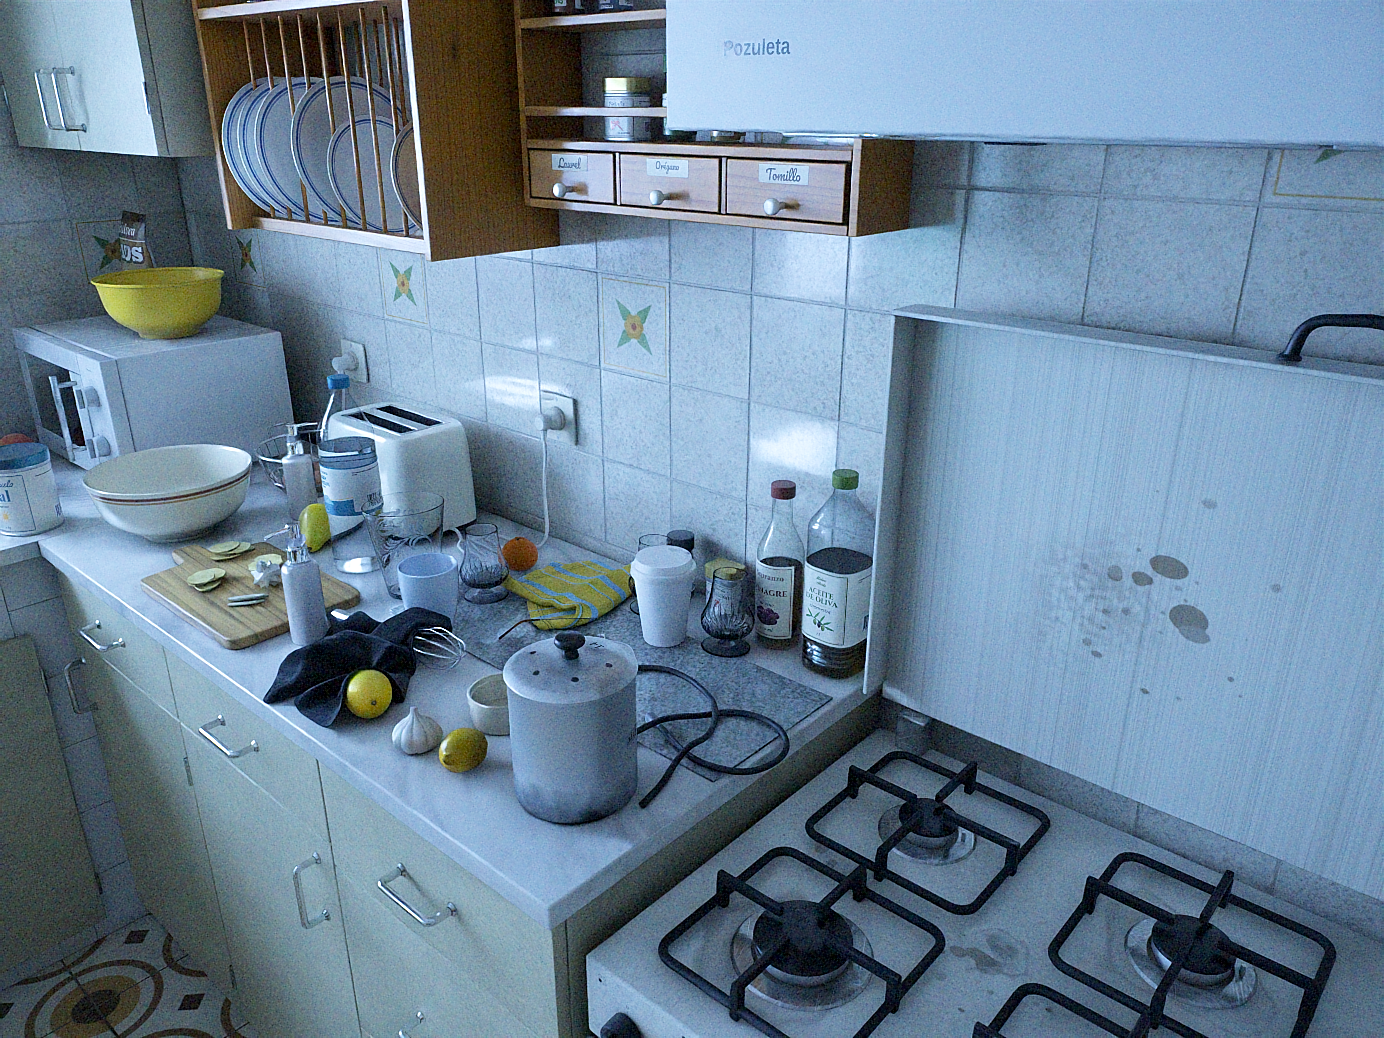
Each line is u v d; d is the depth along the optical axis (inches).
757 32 29.19
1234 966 39.69
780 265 52.99
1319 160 36.44
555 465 69.82
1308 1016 36.74
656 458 63.10
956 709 50.94
